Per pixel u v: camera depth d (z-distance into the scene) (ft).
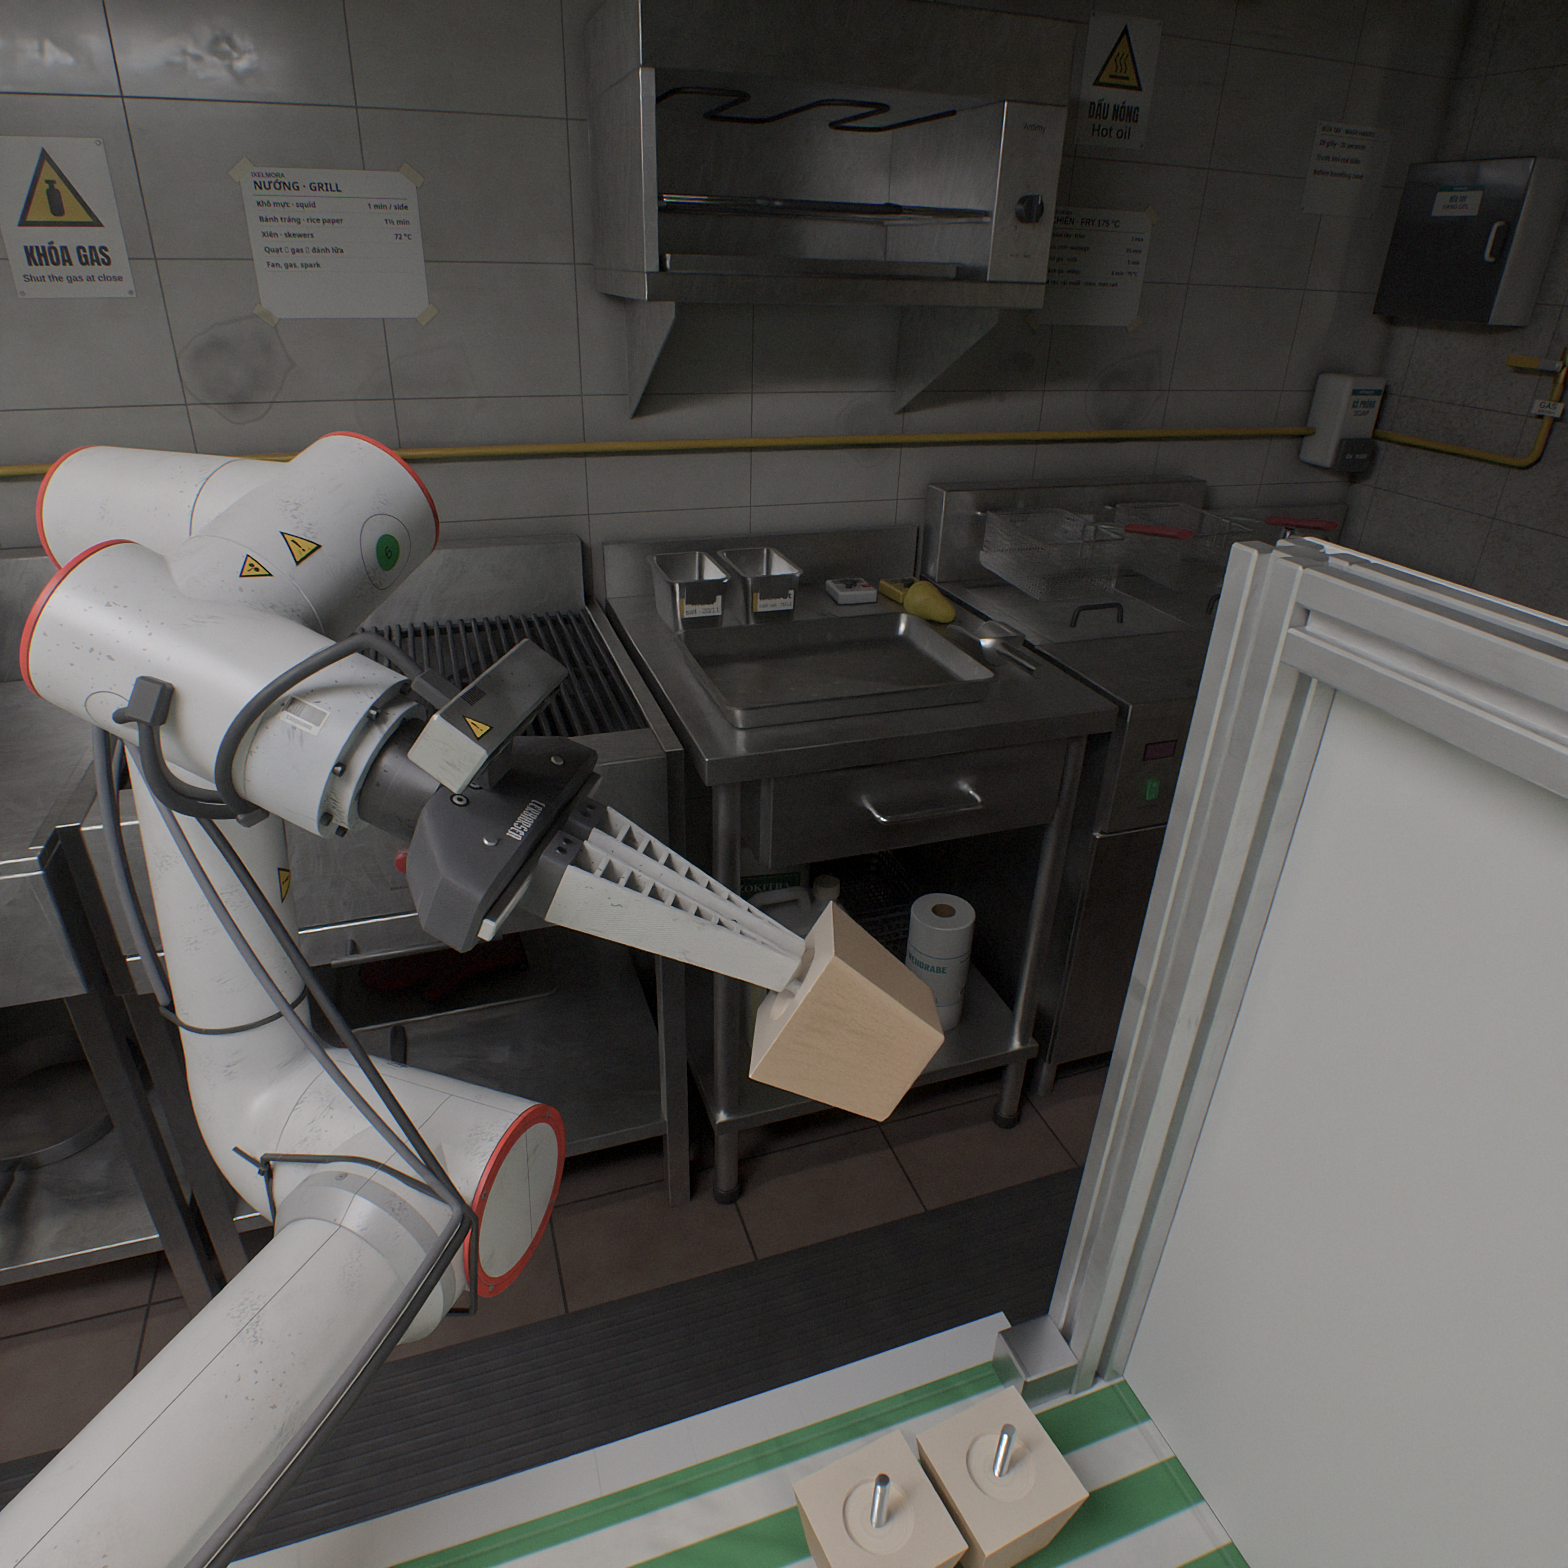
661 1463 1.985
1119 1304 2.048
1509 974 1.223
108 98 4.278
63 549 1.669
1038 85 4.372
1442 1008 1.318
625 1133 5.121
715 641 5.184
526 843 1.363
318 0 4.371
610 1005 5.960
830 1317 4.901
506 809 1.398
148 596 1.331
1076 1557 1.842
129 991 3.847
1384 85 6.233
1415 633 1.145
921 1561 1.636
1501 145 6.161
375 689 1.372
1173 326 6.505
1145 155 5.935
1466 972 1.278
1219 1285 1.818
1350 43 6.035
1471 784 1.240
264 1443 1.477
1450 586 1.233
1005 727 4.580
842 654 5.254
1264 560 1.366
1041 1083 6.256
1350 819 1.421
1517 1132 1.237
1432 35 6.186
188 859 1.726
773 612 5.501
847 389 5.979
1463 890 1.268
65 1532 1.268
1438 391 6.811
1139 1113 1.769
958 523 6.344
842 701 4.465
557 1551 1.828
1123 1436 2.044
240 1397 1.485
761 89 4.318
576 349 5.386
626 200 4.338
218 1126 2.037
